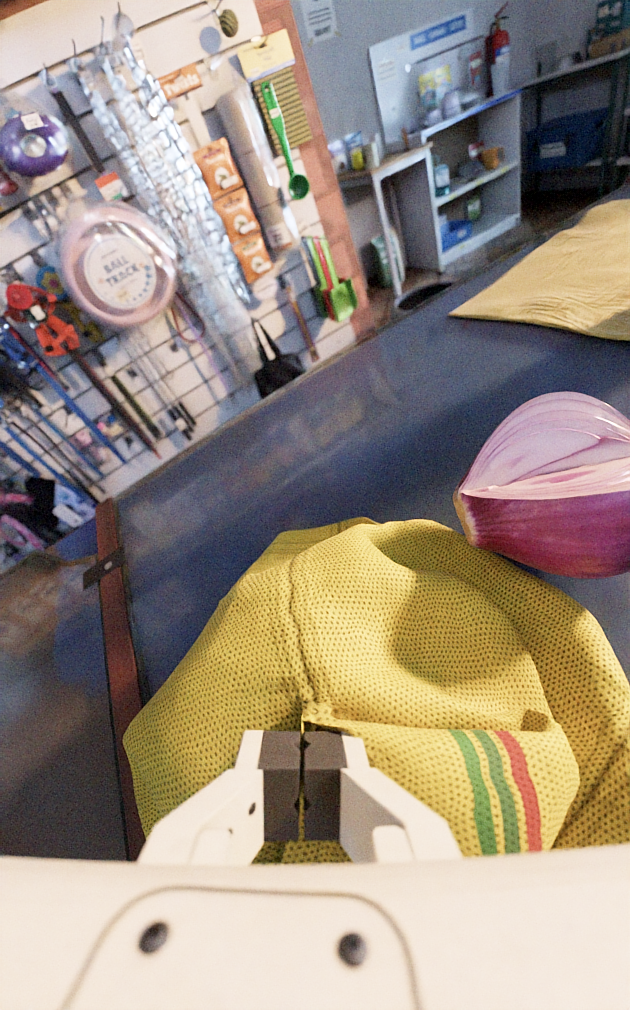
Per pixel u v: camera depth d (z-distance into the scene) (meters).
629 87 2.227
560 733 0.091
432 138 2.560
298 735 0.091
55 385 1.113
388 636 0.123
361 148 2.081
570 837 0.094
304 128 1.094
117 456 1.324
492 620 0.128
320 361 1.610
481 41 2.364
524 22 2.414
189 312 1.266
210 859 0.055
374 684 0.105
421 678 0.116
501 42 2.287
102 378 1.244
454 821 0.079
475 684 0.119
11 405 1.105
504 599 0.144
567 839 0.094
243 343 1.383
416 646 0.124
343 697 0.103
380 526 0.167
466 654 0.125
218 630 0.126
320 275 1.324
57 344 1.032
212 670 0.116
